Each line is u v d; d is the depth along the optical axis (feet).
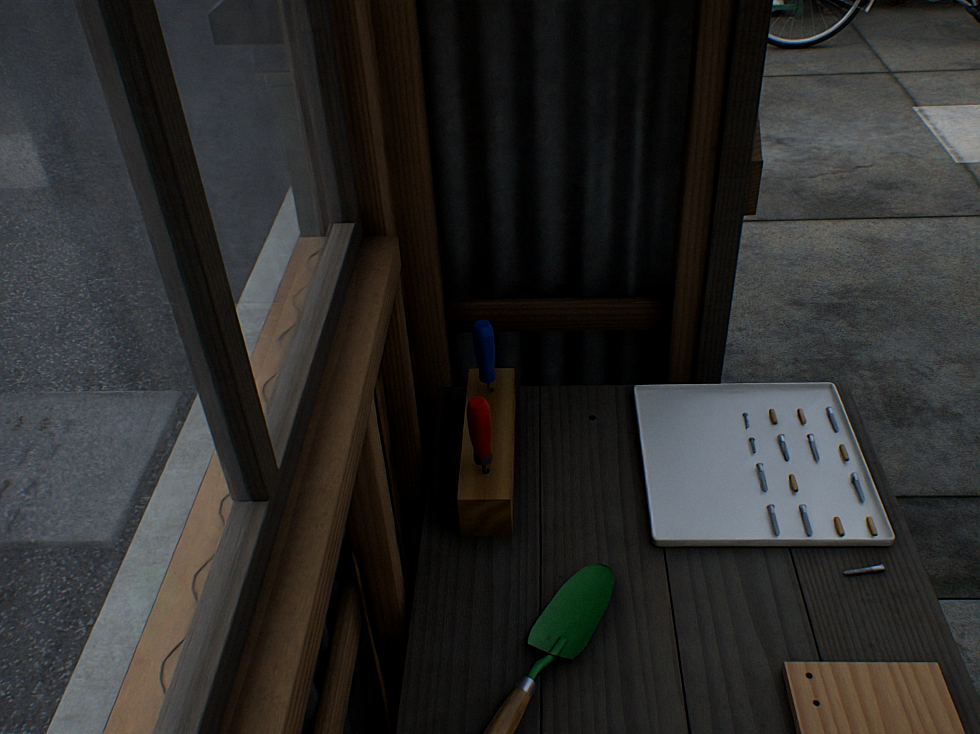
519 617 3.747
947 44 15.551
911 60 15.075
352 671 3.595
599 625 3.698
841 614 3.683
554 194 4.901
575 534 4.077
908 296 9.891
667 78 4.500
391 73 4.217
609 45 4.409
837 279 10.210
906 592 3.750
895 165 12.245
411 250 4.797
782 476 4.273
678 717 3.370
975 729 3.278
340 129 3.219
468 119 4.668
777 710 3.372
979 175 11.917
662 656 3.572
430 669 3.577
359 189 3.493
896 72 14.738
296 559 2.344
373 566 3.624
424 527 4.152
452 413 4.754
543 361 5.557
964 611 6.754
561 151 4.760
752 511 4.114
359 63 3.192
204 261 1.913
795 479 4.227
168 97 1.740
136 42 1.620
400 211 4.658
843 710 3.296
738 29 4.030
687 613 3.722
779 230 11.088
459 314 5.274
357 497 3.384
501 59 4.462
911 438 8.192
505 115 4.643
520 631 3.694
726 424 4.568
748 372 9.022
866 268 10.353
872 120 13.365
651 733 3.326
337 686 3.356
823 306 9.823
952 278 10.116
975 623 6.670
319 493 2.523
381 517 3.446
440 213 4.967
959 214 11.176
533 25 4.325
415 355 5.226
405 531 4.682
